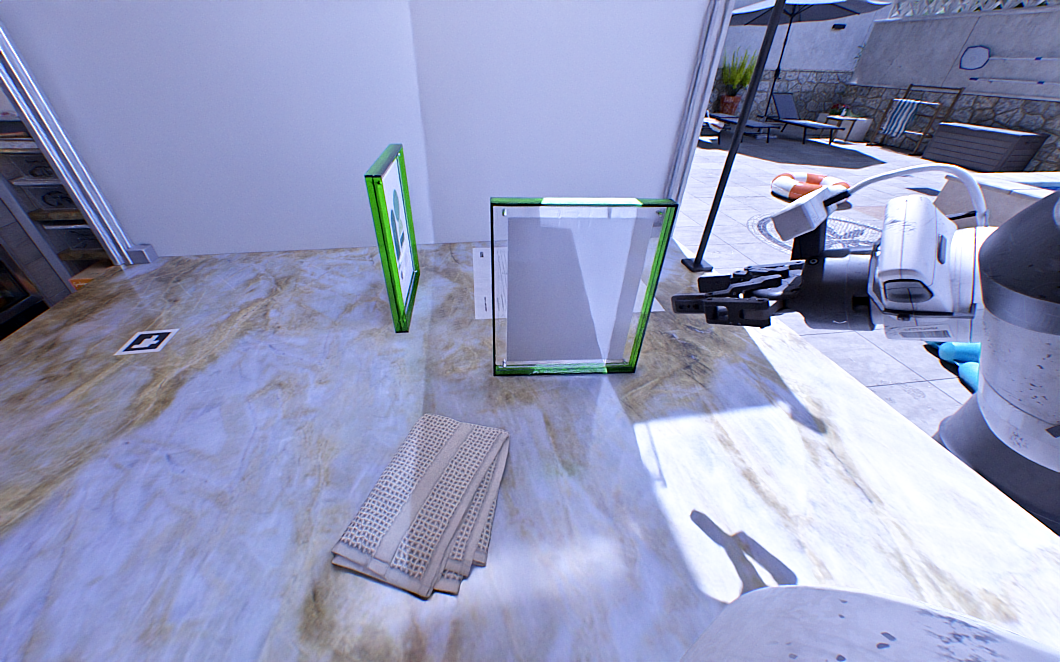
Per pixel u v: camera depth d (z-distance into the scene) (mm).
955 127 6494
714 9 895
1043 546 453
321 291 883
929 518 478
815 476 522
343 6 795
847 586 413
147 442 537
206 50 795
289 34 804
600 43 915
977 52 6547
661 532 455
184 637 362
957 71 6893
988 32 6465
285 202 986
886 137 8070
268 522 452
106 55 772
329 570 412
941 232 274
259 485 489
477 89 922
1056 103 5766
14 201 2096
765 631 68
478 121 961
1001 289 191
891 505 491
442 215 1078
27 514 452
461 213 1085
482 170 1030
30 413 573
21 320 2145
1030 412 214
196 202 949
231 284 898
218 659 350
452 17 837
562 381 661
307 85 858
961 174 291
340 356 699
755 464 535
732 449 555
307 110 884
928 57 7297
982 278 204
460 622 378
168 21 761
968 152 6358
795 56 10210
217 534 439
